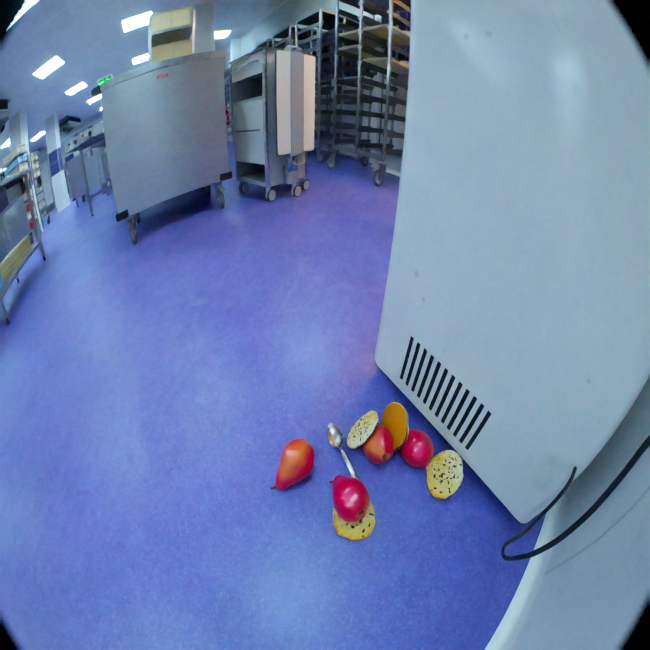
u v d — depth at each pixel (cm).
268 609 29.7
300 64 117.5
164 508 38.7
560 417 23.6
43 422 42.2
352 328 76.5
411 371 50.8
